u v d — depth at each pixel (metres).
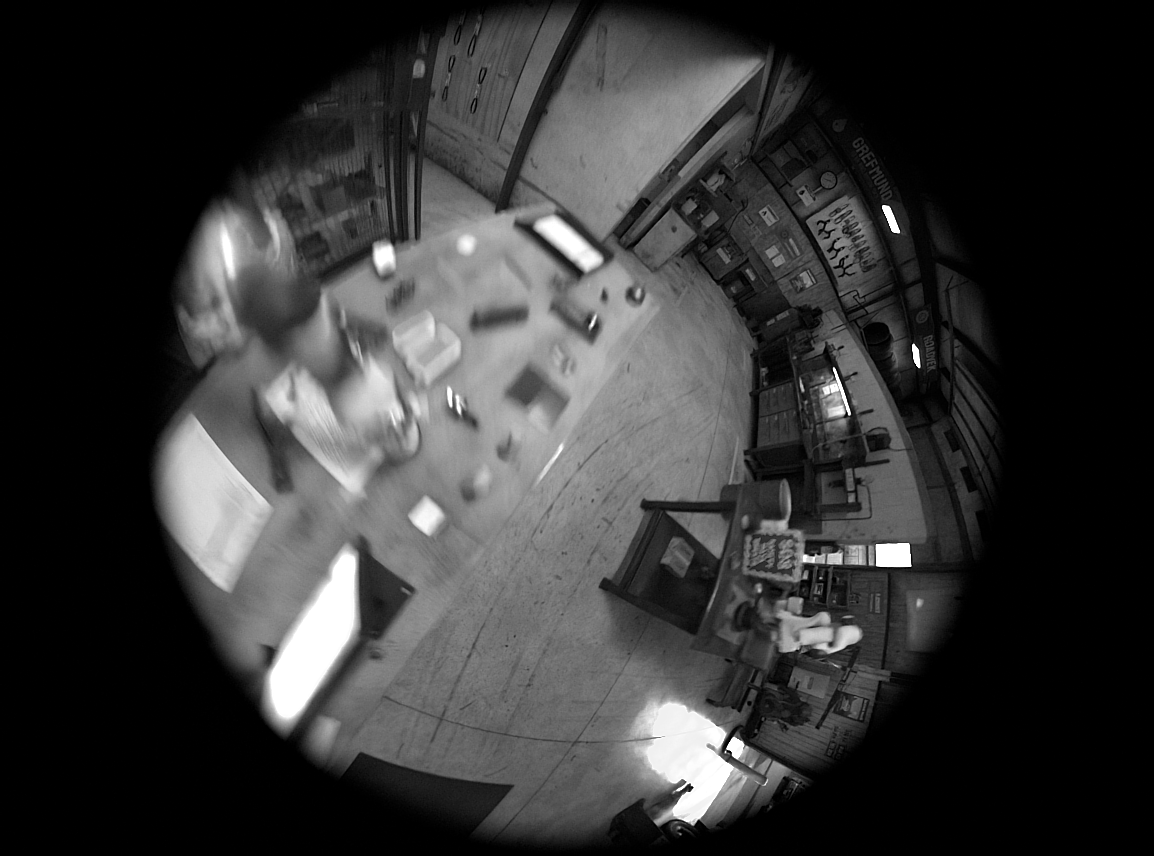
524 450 0.494
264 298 0.073
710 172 1.977
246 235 0.054
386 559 0.309
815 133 1.482
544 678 1.083
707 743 1.480
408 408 0.293
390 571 0.304
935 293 1.618
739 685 1.765
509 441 0.421
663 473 2.026
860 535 1.469
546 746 0.876
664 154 0.998
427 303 0.453
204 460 0.148
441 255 0.493
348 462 0.316
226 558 0.139
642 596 1.379
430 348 0.413
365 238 0.940
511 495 0.457
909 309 2.283
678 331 2.830
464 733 0.720
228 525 0.158
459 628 0.979
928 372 2.482
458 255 0.518
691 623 0.837
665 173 2.529
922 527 0.909
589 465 1.666
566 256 0.657
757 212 3.289
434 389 0.428
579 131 1.061
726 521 2.419
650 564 1.476
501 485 0.452
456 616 0.996
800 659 2.384
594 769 0.904
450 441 0.423
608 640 1.370
